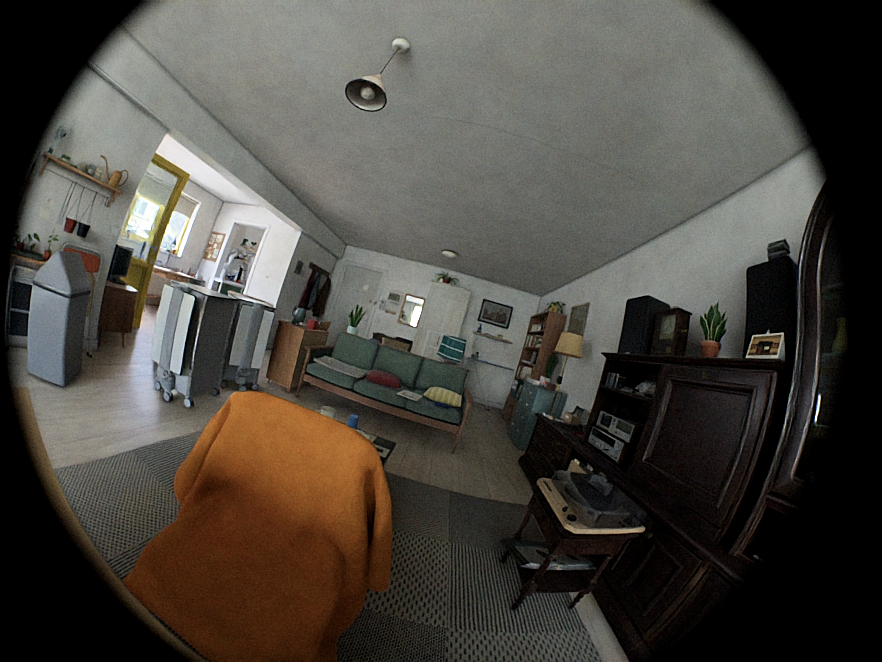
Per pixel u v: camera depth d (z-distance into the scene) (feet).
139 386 4.036
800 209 1.244
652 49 1.648
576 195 5.988
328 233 15.759
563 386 10.176
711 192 3.336
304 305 15.914
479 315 17.338
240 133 6.436
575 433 6.011
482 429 11.212
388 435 7.917
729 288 3.130
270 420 1.760
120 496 1.468
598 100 3.060
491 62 3.141
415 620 1.826
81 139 1.849
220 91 4.315
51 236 1.815
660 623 0.882
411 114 4.985
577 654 1.104
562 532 2.153
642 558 1.910
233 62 3.378
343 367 9.259
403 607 2.013
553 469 5.753
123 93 2.326
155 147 4.211
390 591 2.251
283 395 8.081
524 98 3.707
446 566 2.948
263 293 13.278
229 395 6.283
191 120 4.741
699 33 0.919
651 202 4.797
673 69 1.725
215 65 3.345
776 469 0.859
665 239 5.520
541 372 11.797
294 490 1.622
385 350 10.302
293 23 2.605
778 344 1.318
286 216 11.340
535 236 9.216
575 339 8.742
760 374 1.500
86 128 1.837
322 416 1.866
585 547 2.121
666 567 1.469
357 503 1.516
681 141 2.818
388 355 10.219
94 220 3.160
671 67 1.717
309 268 15.484
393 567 2.728
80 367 2.695
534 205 7.259
